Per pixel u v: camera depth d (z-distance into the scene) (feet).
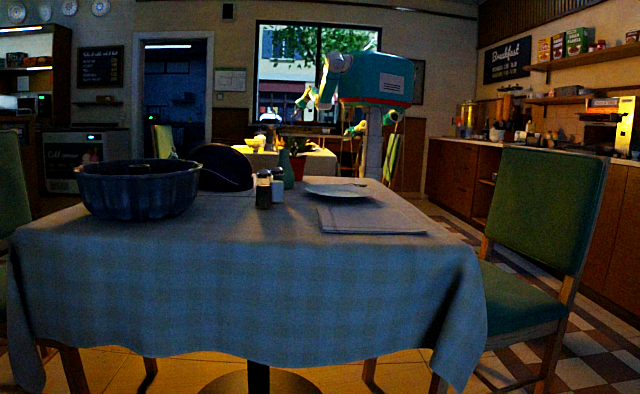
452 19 14.924
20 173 3.470
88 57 14.268
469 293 1.857
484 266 3.982
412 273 1.891
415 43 15.068
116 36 14.227
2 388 2.587
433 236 2.106
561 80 9.815
